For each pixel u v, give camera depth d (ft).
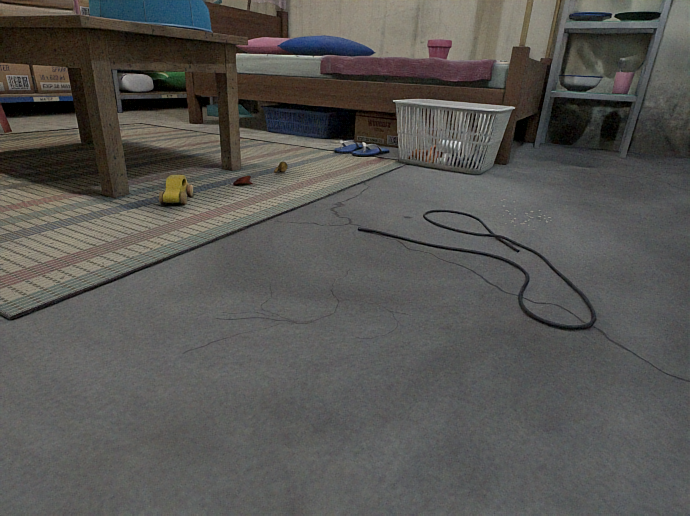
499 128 5.392
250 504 1.182
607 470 1.342
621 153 7.249
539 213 3.944
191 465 1.288
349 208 3.810
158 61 3.807
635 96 6.916
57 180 4.179
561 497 1.247
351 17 9.692
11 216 3.210
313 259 2.741
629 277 2.712
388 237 3.176
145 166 4.967
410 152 5.686
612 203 4.405
